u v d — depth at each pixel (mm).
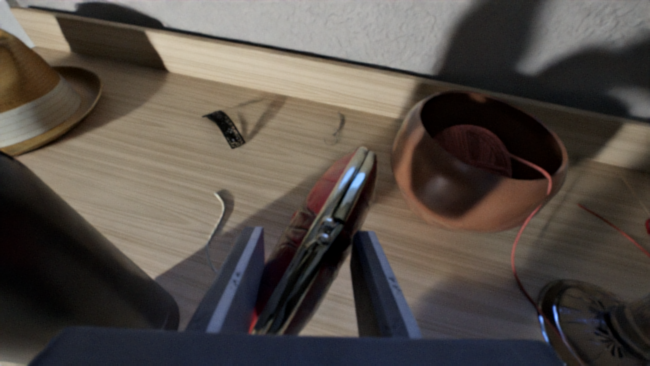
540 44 342
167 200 299
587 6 302
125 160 335
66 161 327
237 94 452
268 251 267
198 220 285
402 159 262
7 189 88
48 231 101
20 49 319
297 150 369
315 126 408
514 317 240
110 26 447
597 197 349
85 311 122
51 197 107
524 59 359
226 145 366
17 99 321
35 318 103
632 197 354
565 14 313
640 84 343
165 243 265
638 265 284
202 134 378
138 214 284
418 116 253
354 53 414
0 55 302
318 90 436
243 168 340
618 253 293
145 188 308
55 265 104
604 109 377
